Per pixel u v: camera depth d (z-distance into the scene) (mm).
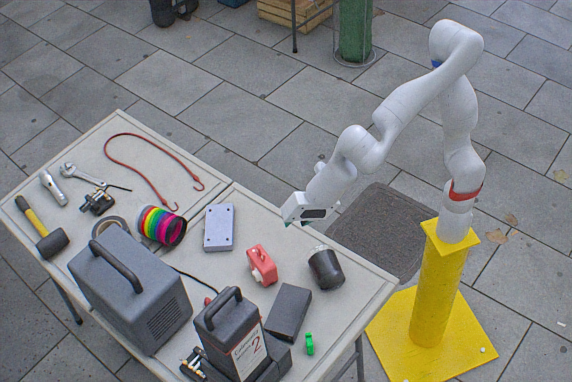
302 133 3039
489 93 3327
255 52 3519
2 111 3117
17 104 3161
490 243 2602
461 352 2220
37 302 2271
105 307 1316
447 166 1598
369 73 3404
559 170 2930
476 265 2519
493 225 2672
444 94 1372
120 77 3336
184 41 3596
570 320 2336
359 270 1606
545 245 2602
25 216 1672
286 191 2766
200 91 3252
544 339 2275
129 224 1676
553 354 2228
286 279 1576
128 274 1267
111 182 1786
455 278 1892
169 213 1603
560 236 2640
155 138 1932
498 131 3108
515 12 3982
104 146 1885
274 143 2982
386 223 2658
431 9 3937
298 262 1615
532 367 2189
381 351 2216
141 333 1302
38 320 2211
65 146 2924
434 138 3049
